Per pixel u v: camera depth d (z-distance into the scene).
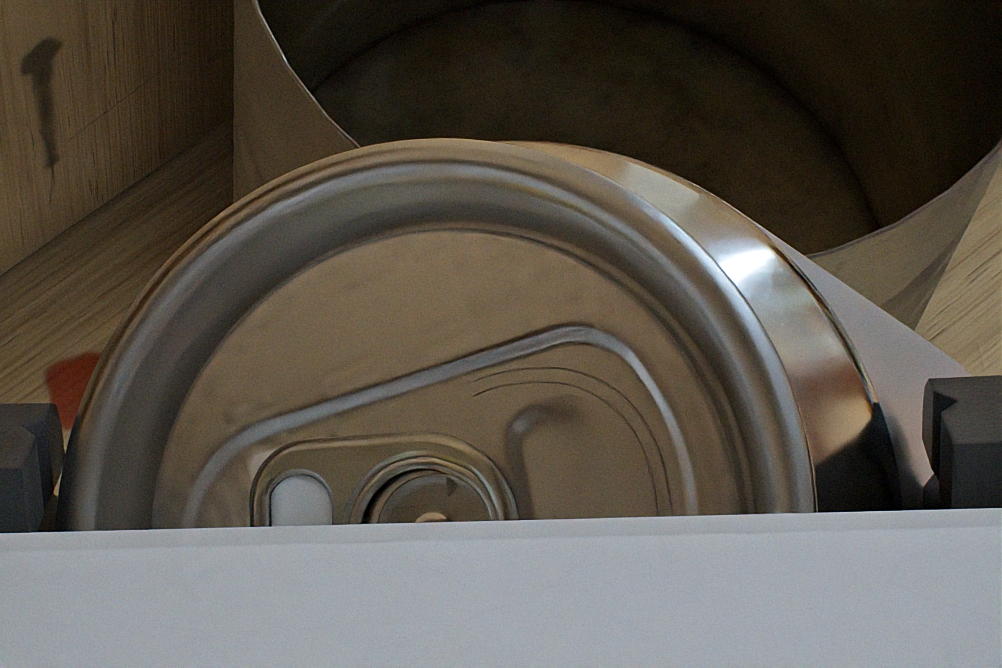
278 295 0.225
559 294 0.218
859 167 0.697
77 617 0.168
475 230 0.221
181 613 0.168
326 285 0.224
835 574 0.170
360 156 0.220
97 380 0.224
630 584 0.170
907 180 0.665
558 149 0.232
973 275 0.697
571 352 0.218
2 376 0.665
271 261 0.225
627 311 0.216
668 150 0.701
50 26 0.596
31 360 0.667
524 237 0.222
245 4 0.532
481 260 0.221
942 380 0.226
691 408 0.214
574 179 0.214
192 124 0.682
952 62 0.624
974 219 0.704
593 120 0.703
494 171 0.216
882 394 0.227
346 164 0.220
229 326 0.228
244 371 0.225
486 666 0.160
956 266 0.698
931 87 0.640
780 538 0.175
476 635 0.164
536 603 0.168
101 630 0.166
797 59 0.697
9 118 0.615
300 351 0.224
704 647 0.162
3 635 0.166
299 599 0.169
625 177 0.228
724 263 0.222
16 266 0.677
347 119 0.697
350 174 0.220
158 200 0.687
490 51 0.709
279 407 0.224
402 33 0.709
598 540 0.175
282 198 0.221
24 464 0.216
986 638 0.162
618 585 0.169
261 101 0.544
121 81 0.639
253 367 0.225
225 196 0.689
